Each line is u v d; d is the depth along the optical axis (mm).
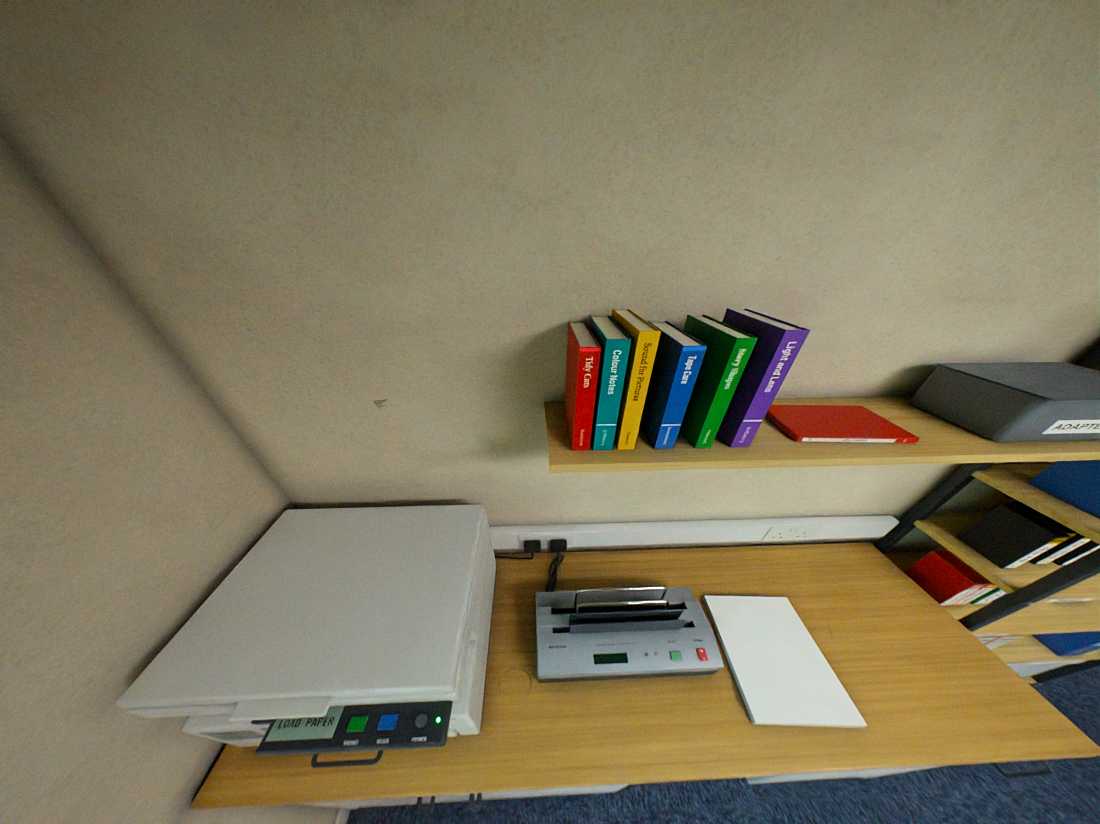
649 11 380
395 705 510
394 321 595
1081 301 625
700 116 438
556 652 748
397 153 449
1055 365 649
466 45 390
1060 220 535
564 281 564
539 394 708
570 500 943
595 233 520
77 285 487
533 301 583
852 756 662
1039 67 422
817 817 1094
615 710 726
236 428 733
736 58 406
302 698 481
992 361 702
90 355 499
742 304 602
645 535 1012
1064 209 525
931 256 562
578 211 500
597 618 770
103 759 500
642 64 406
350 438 764
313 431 747
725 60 407
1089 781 1168
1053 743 680
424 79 407
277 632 556
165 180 458
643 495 942
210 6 365
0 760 405
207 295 555
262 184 465
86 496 490
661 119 439
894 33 398
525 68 404
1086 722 1310
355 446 781
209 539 671
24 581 428
